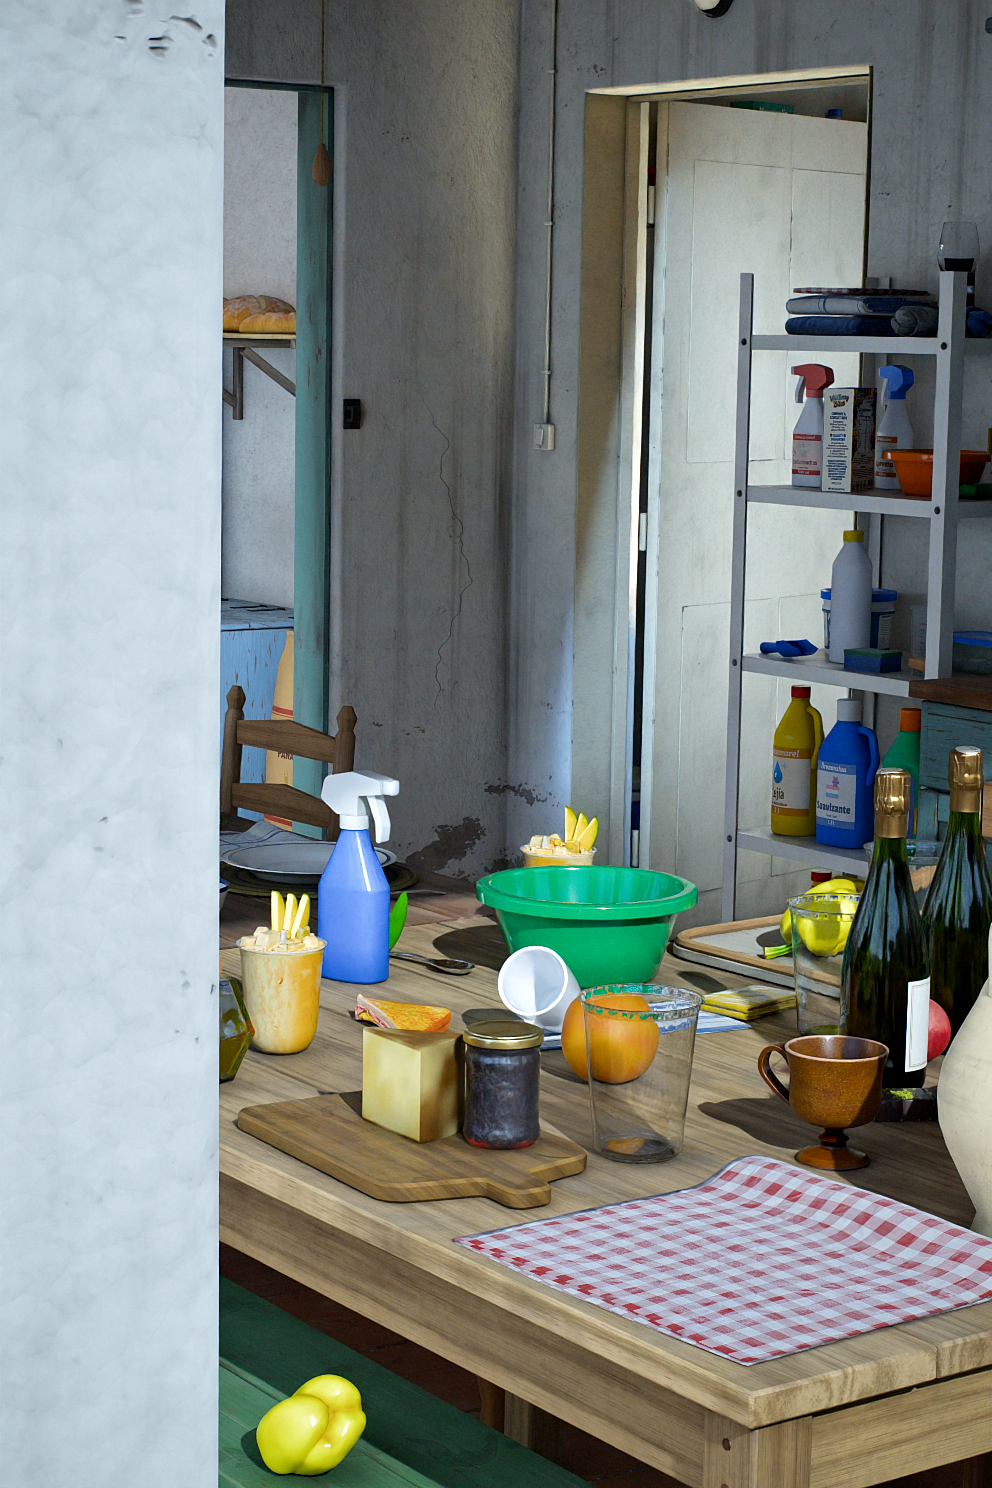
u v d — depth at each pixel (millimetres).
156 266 711
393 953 3488
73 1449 739
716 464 7127
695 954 3489
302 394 6895
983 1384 2271
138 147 704
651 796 7081
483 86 6884
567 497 6915
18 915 711
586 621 6940
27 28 683
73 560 708
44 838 713
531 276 6971
